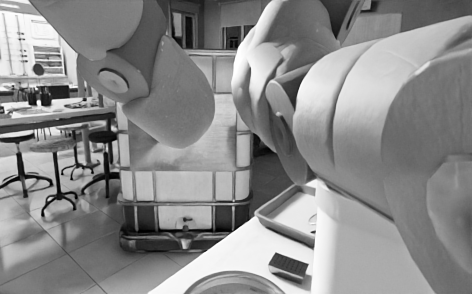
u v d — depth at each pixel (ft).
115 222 8.062
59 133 18.018
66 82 21.412
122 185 6.680
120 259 6.544
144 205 6.485
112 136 9.663
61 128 10.532
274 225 1.567
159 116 0.225
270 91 0.164
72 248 6.896
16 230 7.594
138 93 0.211
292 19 0.184
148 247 6.999
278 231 1.567
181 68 0.225
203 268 1.287
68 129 10.554
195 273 1.255
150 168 6.313
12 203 9.028
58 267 6.250
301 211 1.777
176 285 1.184
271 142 0.192
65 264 6.345
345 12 0.178
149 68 0.201
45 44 20.534
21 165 9.889
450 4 19.394
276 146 0.184
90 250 6.833
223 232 6.850
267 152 14.946
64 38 0.179
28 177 10.063
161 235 6.684
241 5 29.943
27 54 20.250
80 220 8.124
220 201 6.614
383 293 0.340
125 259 6.549
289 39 0.181
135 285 5.787
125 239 6.662
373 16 22.343
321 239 0.394
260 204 9.317
